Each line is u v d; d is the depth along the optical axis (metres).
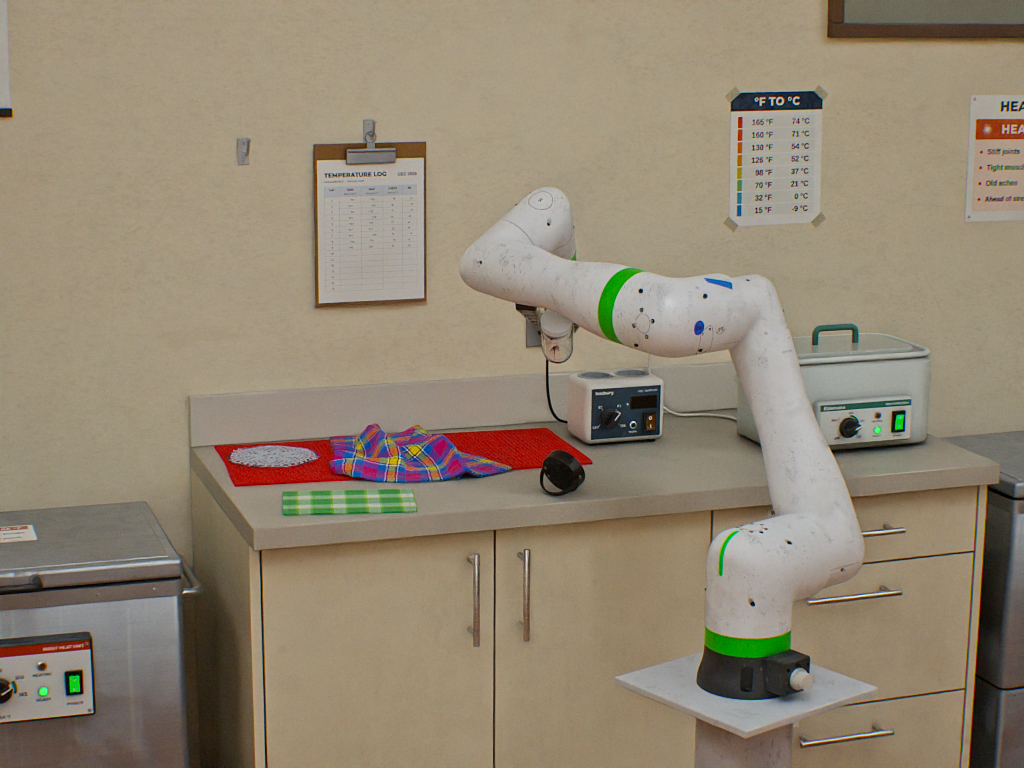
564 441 3.857
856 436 3.764
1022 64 4.269
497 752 3.518
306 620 3.348
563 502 3.421
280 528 3.259
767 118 4.089
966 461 3.723
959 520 3.748
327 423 3.883
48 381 3.704
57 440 3.732
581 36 3.921
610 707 3.576
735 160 4.083
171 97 3.678
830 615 3.693
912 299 4.290
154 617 3.294
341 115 3.792
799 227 4.164
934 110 4.218
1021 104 4.285
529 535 3.455
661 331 3.016
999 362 4.397
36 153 3.615
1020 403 4.437
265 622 3.325
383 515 3.329
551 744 3.551
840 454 3.776
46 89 3.598
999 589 3.891
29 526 3.469
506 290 3.296
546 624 3.500
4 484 3.714
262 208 3.777
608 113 3.972
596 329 3.136
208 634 3.745
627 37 3.954
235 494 3.457
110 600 3.262
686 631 3.597
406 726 3.449
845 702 2.984
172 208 3.719
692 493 3.500
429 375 3.955
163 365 3.772
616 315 3.078
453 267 3.927
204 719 3.861
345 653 3.384
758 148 4.095
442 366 3.960
